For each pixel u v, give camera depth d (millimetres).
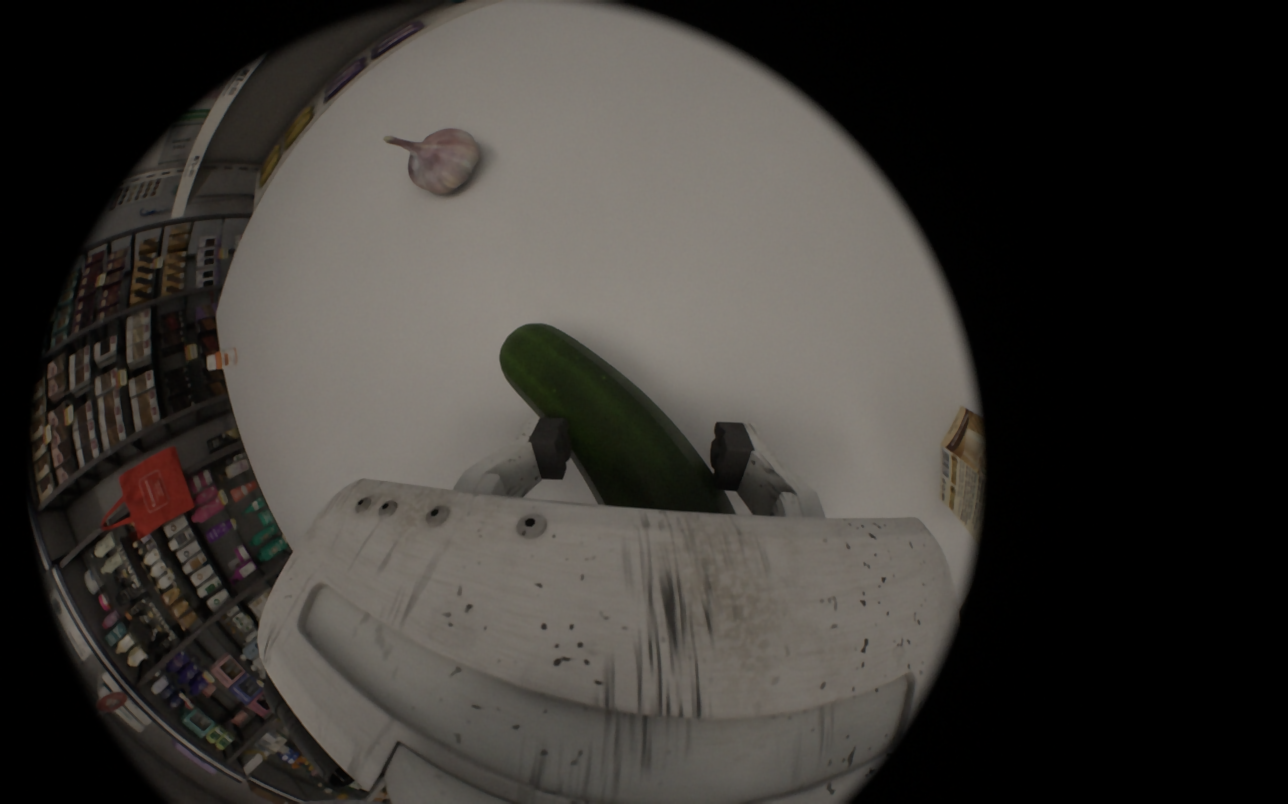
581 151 94
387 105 92
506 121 93
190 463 964
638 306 133
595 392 99
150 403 541
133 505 430
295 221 200
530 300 158
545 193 119
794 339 93
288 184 175
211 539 886
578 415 102
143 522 478
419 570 55
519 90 70
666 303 125
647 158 81
